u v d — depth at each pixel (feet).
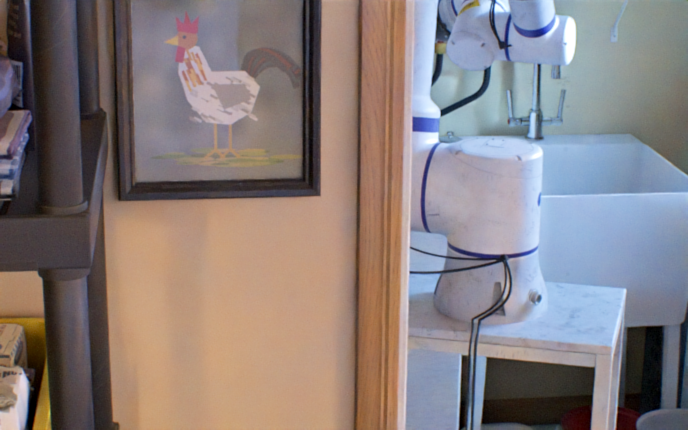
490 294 8.071
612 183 12.736
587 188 12.720
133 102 5.791
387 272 6.129
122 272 6.039
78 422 4.580
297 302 6.163
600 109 12.968
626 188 12.762
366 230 6.051
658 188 12.241
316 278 6.142
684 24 12.834
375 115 5.926
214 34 5.765
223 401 6.252
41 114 4.303
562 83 12.860
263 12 5.762
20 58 5.013
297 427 6.325
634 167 12.718
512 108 12.671
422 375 10.555
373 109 5.915
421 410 10.633
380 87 5.901
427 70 8.259
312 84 5.834
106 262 6.019
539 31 9.351
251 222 6.041
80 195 4.413
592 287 8.682
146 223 5.992
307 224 6.071
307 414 6.313
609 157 12.680
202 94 5.829
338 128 5.971
